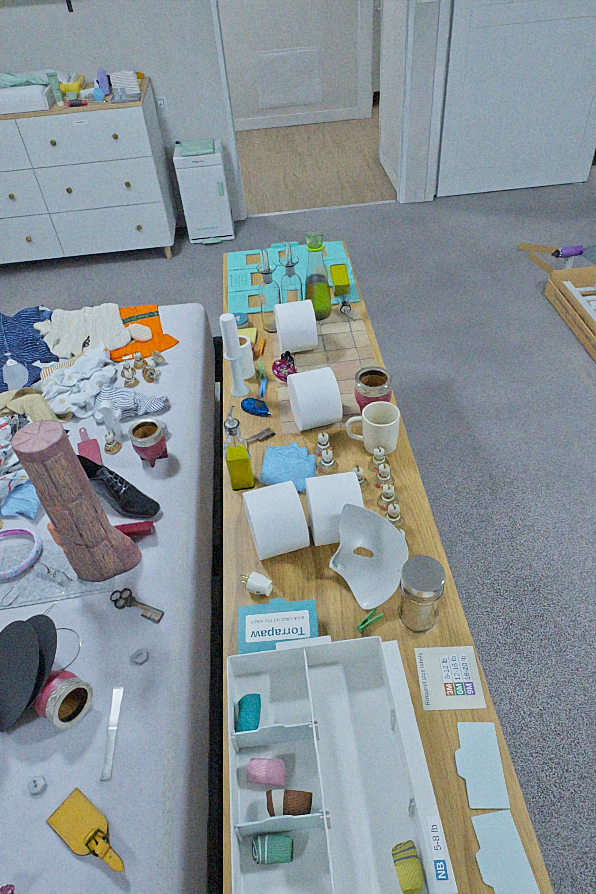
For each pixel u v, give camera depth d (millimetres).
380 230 3814
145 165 3281
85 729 1128
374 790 875
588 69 3641
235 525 1247
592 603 1883
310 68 5120
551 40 3517
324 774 895
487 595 1927
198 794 1140
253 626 1043
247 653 972
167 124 3617
